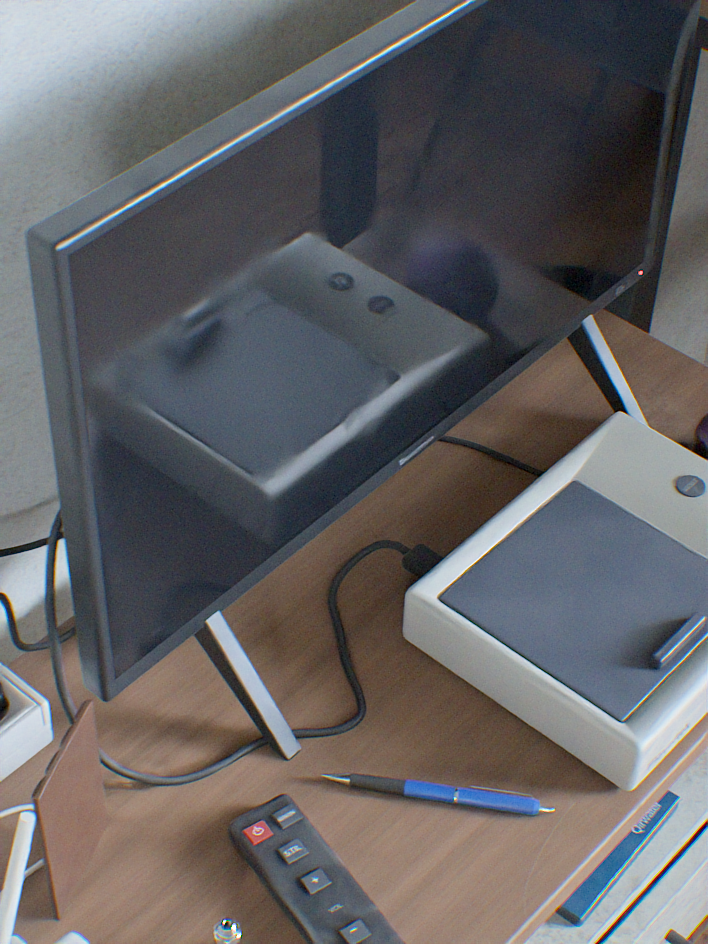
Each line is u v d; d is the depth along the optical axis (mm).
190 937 1027
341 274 1012
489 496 1279
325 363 1047
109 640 1016
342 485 1138
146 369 914
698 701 1109
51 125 997
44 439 1134
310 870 1041
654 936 1338
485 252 1130
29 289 1052
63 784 981
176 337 920
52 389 885
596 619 1134
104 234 835
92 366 878
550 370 1374
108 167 1051
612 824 1087
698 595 1151
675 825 1348
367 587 1216
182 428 966
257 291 956
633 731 1075
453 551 1175
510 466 1300
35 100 978
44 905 1039
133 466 948
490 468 1298
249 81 1112
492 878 1059
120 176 853
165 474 975
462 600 1143
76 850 1031
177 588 1045
